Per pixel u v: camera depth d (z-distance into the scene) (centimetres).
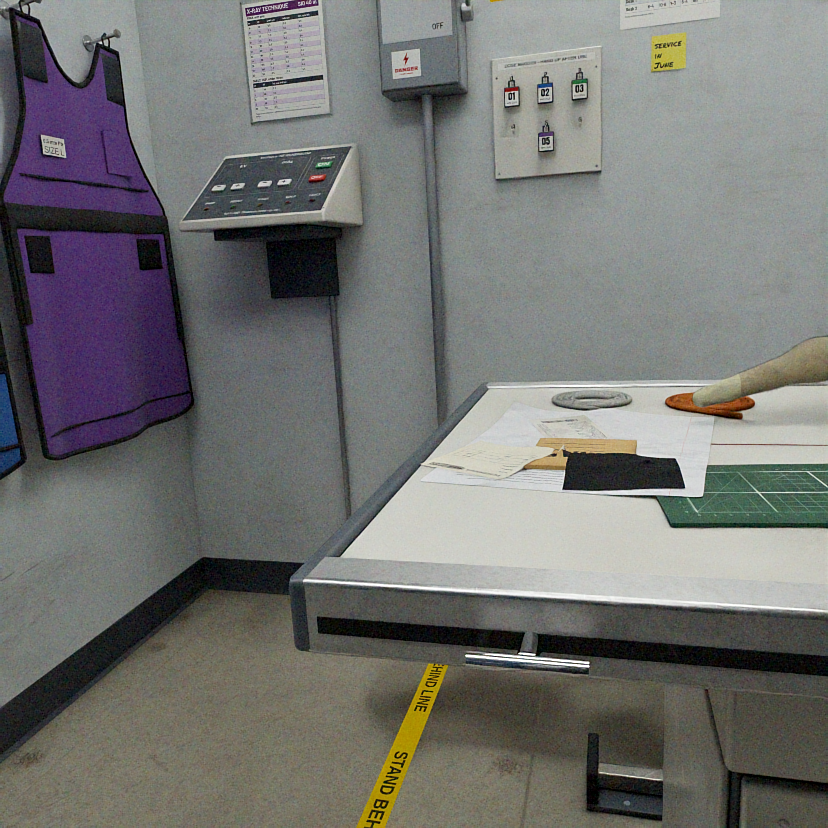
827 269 167.9
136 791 140.3
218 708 165.7
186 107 198.7
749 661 35.0
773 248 169.8
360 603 39.9
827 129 162.0
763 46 161.7
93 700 171.5
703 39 164.3
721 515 46.9
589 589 37.4
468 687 168.5
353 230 194.3
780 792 46.6
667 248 175.6
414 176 187.1
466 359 194.0
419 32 169.6
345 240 195.4
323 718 159.9
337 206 172.4
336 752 148.4
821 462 58.0
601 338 184.0
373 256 194.4
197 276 208.7
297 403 209.3
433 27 168.6
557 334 186.5
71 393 167.6
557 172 177.1
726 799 49.7
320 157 183.7
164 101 200.0
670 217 173.9
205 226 172.4
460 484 57.4
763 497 49.8
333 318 199.0
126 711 166.4
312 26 185.1
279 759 147.2
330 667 180.1
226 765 146.3
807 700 44.3
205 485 223.2
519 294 186.8
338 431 208.0
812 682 34.5
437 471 61.2
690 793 66.6
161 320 199.1
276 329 206.1
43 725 162.5
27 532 160.2
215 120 197.4
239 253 204.0
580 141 174.3
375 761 145.1
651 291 178.6
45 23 165.1
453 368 195.4
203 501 224.6
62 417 164.5
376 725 156.4
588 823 126.3
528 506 51.5
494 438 71.3
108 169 176.9
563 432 72.0
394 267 193.6
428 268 191.3
